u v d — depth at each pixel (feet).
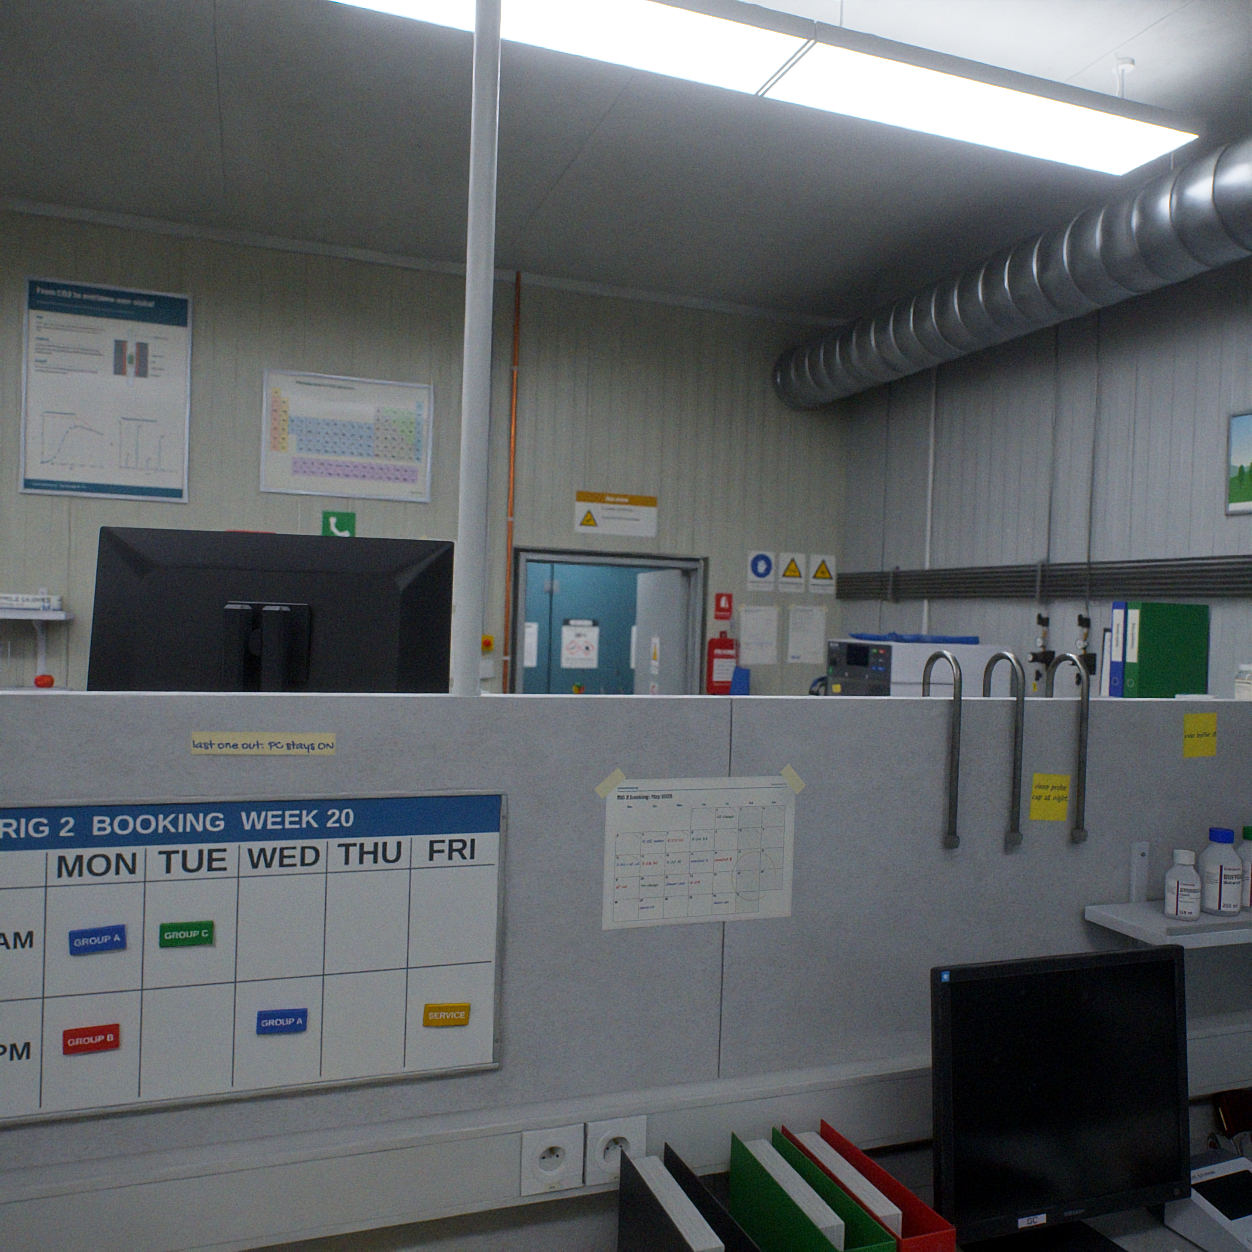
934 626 15.573
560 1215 4.729
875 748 5.221
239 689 5.028
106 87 10.573
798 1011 5.114
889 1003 5.289
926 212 13.063
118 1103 4.075
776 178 12.207
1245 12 8.637
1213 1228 4.793
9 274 13.712
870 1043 5.257
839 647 14.041
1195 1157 5.224
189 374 14.436
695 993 4.925
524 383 16.066
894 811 5.269
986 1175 4.468
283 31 9.423
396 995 4.425
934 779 5.344
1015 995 4.574
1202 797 5.960
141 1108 4.091
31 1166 4.000
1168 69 9.552
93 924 4.028
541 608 23.629
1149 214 10.134
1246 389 10.772
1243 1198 4.946
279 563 5.352
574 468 16.371
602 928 4.757
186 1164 4.049
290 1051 4.286
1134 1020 4.786
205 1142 4.213
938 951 5.381
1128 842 5.786
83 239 13.991
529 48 9.567
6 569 13.791
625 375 16.613
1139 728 5.790
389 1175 4.295
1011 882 5.525
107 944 4.025
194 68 10.135
